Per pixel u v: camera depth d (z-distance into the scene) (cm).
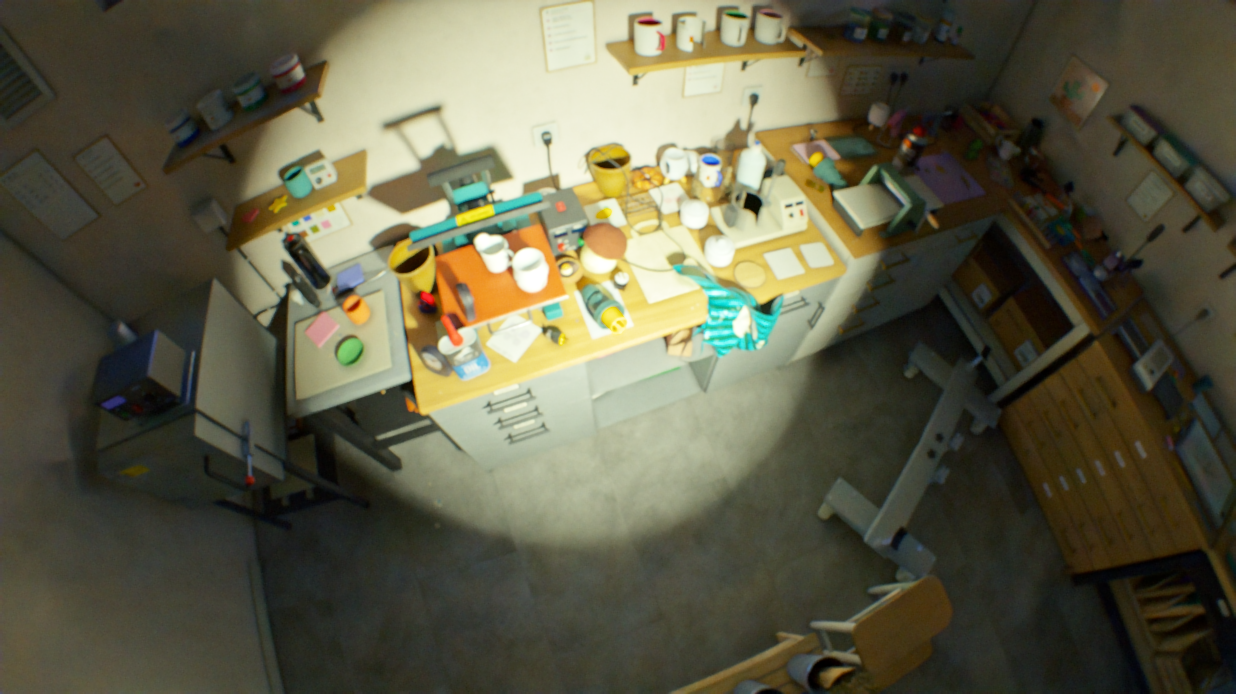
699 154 182.4
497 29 112.2
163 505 126.2
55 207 79.4
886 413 211.0
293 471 139.6
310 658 154.3
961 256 192.7
